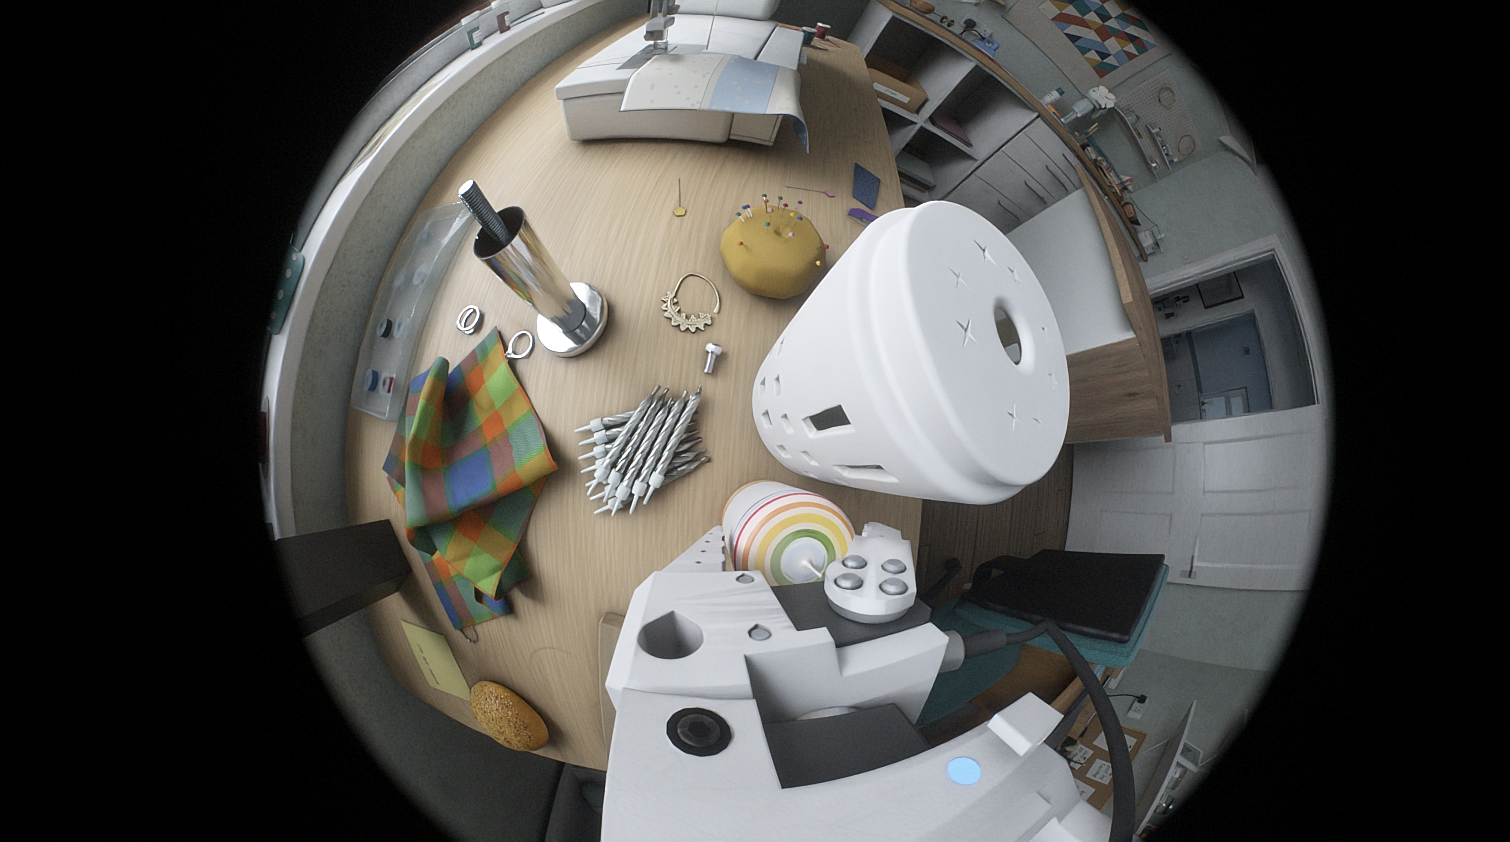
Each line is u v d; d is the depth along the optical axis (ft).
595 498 0.511
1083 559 1.643
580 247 0.540
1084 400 2.190
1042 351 0.260
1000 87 1.951
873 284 0.227
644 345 0.581
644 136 0.568
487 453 0.417
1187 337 6.095
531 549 0.461
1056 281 2.358
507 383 0.461
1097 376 1.866
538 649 0.423
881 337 0.222
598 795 0.818
